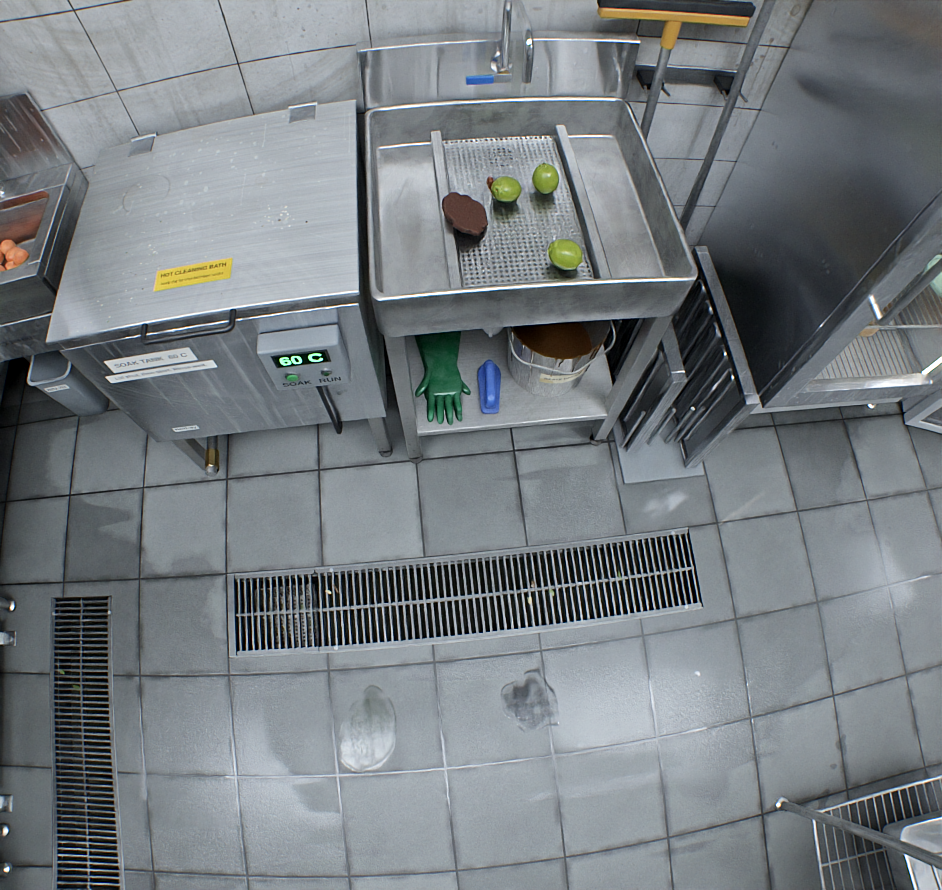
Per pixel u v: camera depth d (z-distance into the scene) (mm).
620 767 1556
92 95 1122
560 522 1804
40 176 1258
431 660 1671
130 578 1749
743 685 1624
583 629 1695
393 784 1550
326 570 1761
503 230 1247
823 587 1716
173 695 1628
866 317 1180
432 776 1558
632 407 1768
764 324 1559
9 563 1759
